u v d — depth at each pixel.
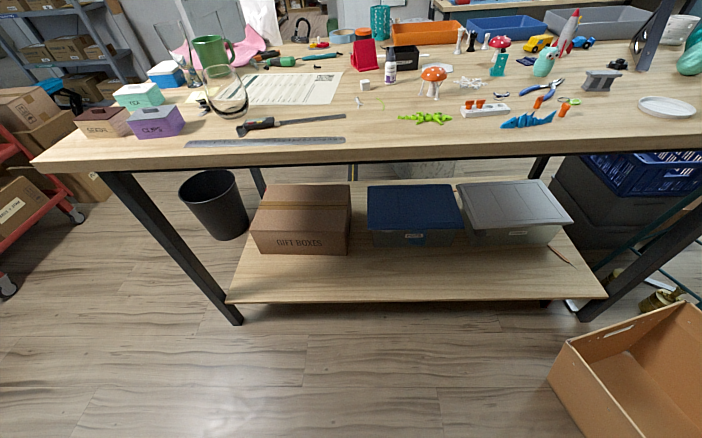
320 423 0.950
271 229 1.085
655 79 0.639
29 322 1.278
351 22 2.599
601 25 0.823
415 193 1.201
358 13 2.549
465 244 1.176
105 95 2.808
